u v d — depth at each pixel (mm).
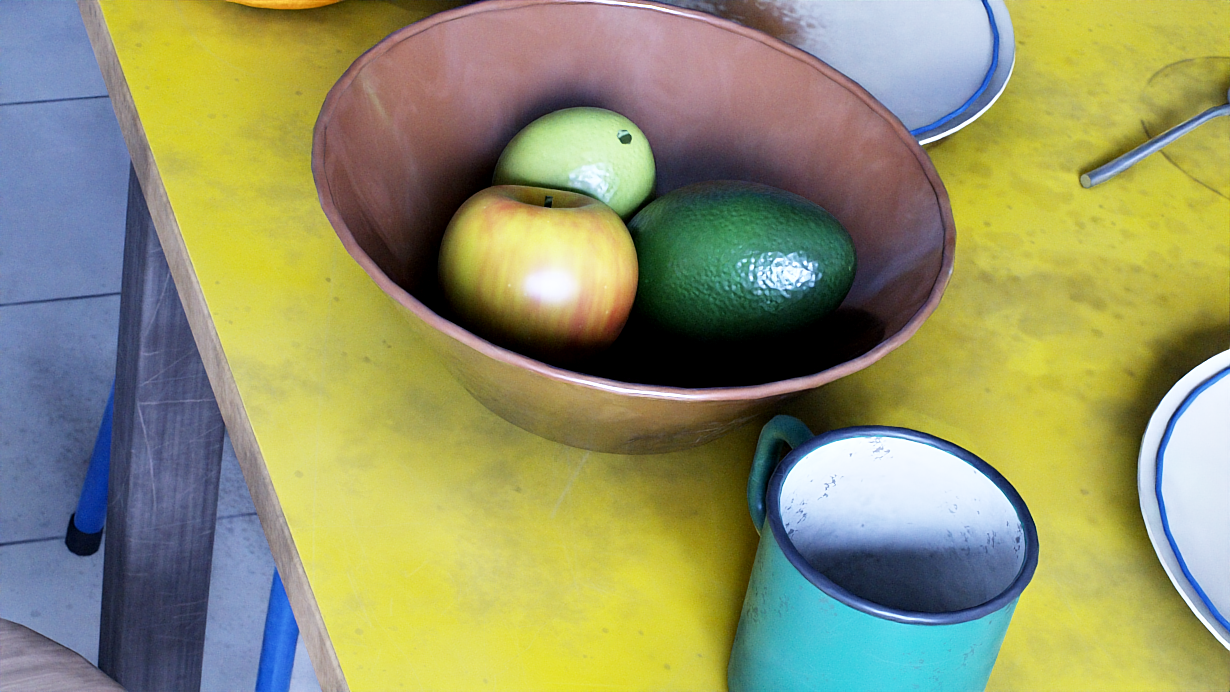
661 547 989
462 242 999
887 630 867
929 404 1071
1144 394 1098
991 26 1241
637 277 1013
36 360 2107
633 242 1016
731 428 1000
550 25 1096
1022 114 1230
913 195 1053
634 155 1048
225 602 1957
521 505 992
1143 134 1235
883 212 1061
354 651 927
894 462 932
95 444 1910
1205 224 1192
